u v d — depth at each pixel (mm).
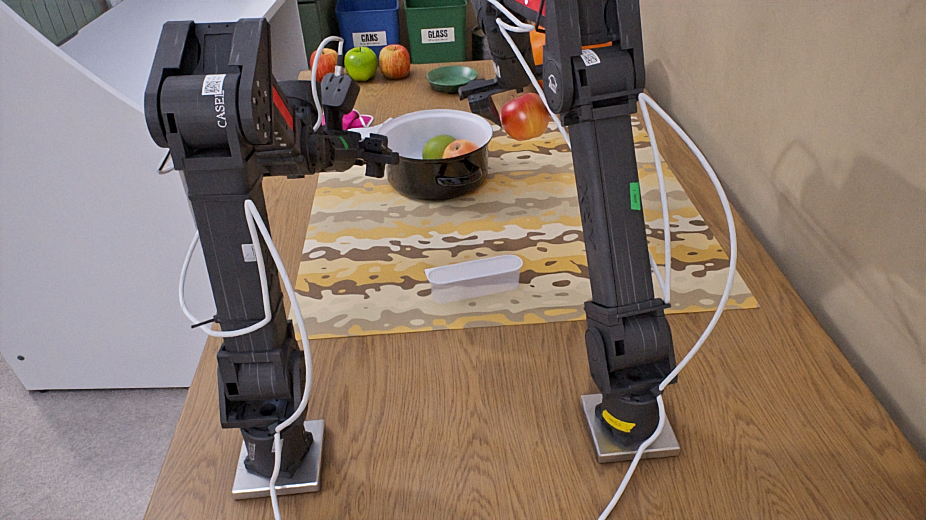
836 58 910
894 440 754
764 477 720
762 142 1125
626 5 665
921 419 795
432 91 1600
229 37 615
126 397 1881
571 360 868
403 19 3417
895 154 807
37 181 1536
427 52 3074
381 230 1125
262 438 692
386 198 1208
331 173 1290
